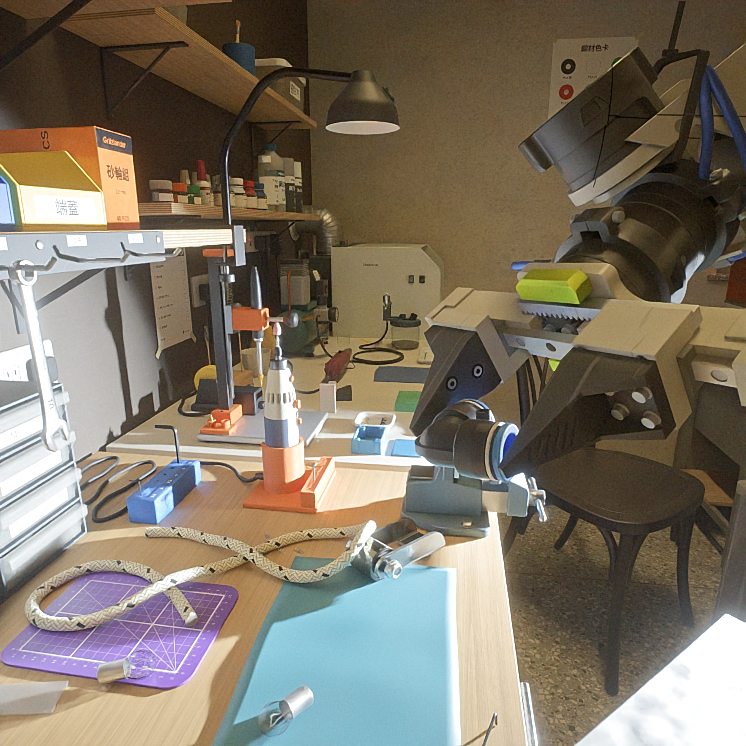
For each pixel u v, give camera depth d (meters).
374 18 2.001
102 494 0.751
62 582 0.555
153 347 1.075
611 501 1.337
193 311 1.237
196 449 0.906
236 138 1.434
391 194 2.160
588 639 1.503
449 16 1.962
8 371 0.711
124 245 0.470
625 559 1.269
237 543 0.594
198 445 0.923
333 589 0.550
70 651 0.466
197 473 0.777
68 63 0.804
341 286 1.784
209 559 0.604
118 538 0.644
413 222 2.176
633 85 0.258
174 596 0.522
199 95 1.204
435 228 2.170
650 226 0.262
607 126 0.263
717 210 0.274
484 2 1.933
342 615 0.511
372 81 0.608
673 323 0.204
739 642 0.583
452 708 0.411
